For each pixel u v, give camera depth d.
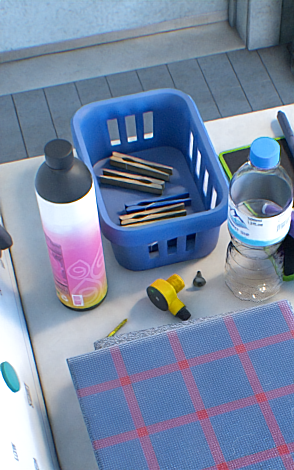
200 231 0.996
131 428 0.870
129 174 1.107
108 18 2.582
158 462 0.851
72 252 0.934
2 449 0.799
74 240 0.920
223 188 1.005
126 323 1.009
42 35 2.566
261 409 0.881
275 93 2.539
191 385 0.895
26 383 0.928
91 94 2.538
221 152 1.140
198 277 1.025
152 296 1.011
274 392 0.891
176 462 0.851
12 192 1.111
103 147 1.120
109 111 1.084
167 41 2.647
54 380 0.970
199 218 0.983
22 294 1.030
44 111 2.502
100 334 1.001
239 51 2.633
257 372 0.903
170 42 2.644
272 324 0.934
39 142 2.439
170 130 1.125
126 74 2.581
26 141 2.442
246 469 0.847
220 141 1.156
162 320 1.011
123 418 0.876
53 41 2.591
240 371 0.904
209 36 2.658
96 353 0.915
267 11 2.545
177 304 1.001
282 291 1.032
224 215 0.995
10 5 2.466
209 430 0.869
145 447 0.860
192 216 0.983
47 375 0.973
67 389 0.964
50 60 2.604
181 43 2.642
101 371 0.904
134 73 2.583
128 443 0.862
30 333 1.003
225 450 0.858
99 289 0.998
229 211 0.927
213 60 2.612
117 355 0.914
